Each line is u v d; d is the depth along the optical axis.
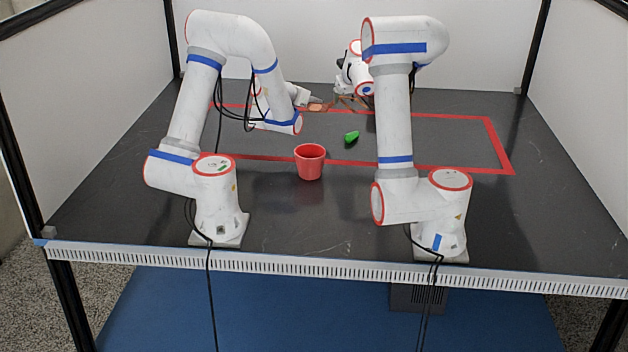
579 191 1.732
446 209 1.329
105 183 1.710
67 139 1.613
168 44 2.437
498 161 1.894
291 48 2.442
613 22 1.675
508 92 2.466
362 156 1.904
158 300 2.022
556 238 1.512
